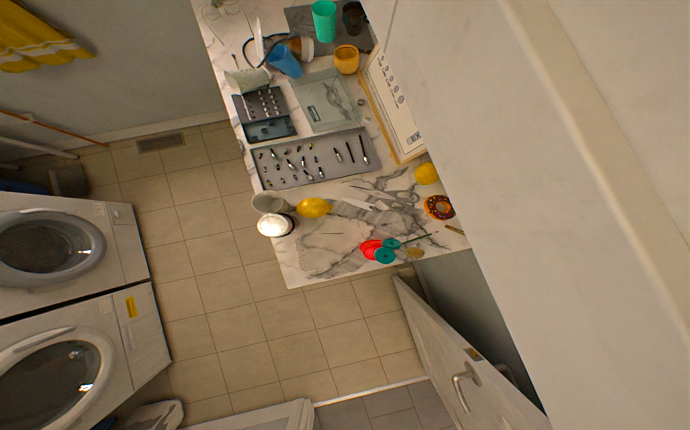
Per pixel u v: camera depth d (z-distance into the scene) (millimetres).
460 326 1092
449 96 72
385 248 440
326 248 644
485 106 60
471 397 704
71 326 992
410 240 643
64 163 1580
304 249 643
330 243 646
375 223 656
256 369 1416
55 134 1420
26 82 1026
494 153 63
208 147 1611
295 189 666
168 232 1525
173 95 1304
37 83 1043
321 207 594
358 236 650
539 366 79
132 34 917
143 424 1205
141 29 905
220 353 1426
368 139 686
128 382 1121
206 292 1475
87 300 1084
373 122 699
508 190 63
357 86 715
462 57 61
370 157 679
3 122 1232
